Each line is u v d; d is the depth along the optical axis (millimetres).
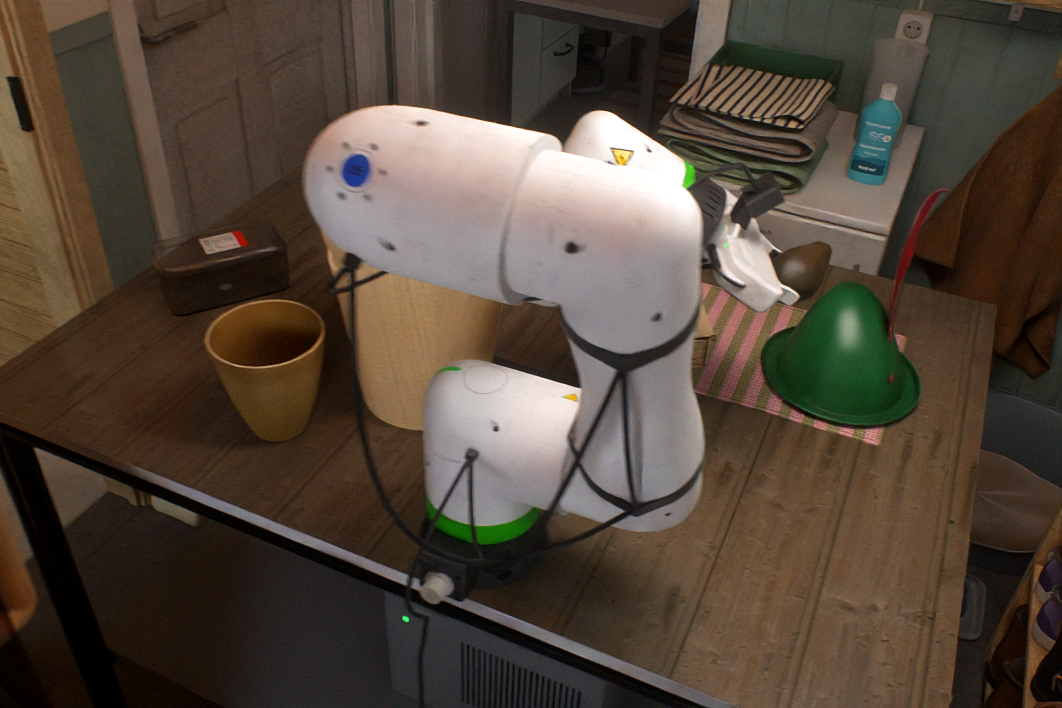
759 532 1221
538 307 1603
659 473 891
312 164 695
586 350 725
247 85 2376
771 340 1533
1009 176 2177
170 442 1315
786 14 2267
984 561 2263
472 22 3326
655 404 794
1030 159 2130
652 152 1100
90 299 1999
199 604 1846
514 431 1005
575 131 1108
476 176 651
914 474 1315
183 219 2303
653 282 638
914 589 1156
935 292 1681
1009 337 2279
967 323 1608
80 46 1795
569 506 1017
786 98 1924
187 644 1774
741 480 1294
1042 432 2489
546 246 647
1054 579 1780
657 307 662
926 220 2383
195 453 1299
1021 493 2420
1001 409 2524
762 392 1440
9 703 1923
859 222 1864
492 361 1482
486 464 1019
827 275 1713
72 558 1614
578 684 1472
